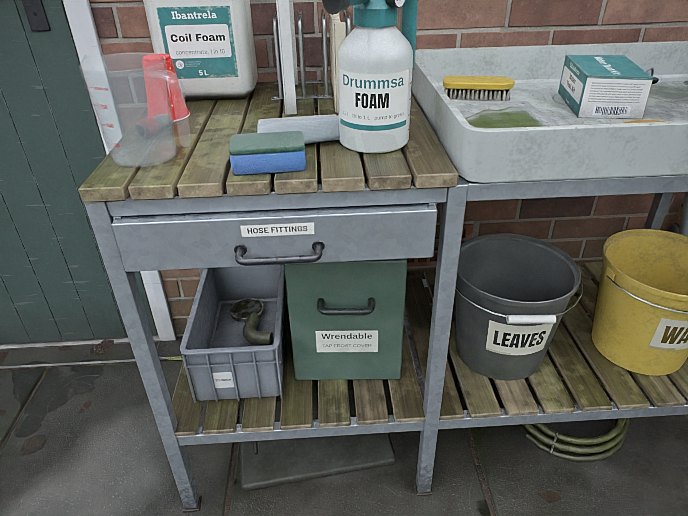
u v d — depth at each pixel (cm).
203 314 120.5
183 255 80.3
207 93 106.4
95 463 130.4
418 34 123.2
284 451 129.6
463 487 123.4
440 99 88.4
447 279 87.9
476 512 118.2
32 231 145.1
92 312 161.7
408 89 79.9
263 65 124.6
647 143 76.1
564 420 110.8
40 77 123.3
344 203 79.2
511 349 108.6
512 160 76.4
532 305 99.6
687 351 112.1
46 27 116.9
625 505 119.1
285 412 108.9
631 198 151.3
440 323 93.2
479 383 114.8
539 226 154.6
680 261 120.5
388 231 80.3
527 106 100.0
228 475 127.2
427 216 79.2
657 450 131.0
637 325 109.7
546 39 125.4
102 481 126.2
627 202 152.0
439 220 151.3
